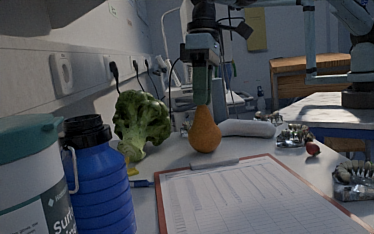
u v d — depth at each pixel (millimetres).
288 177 479
